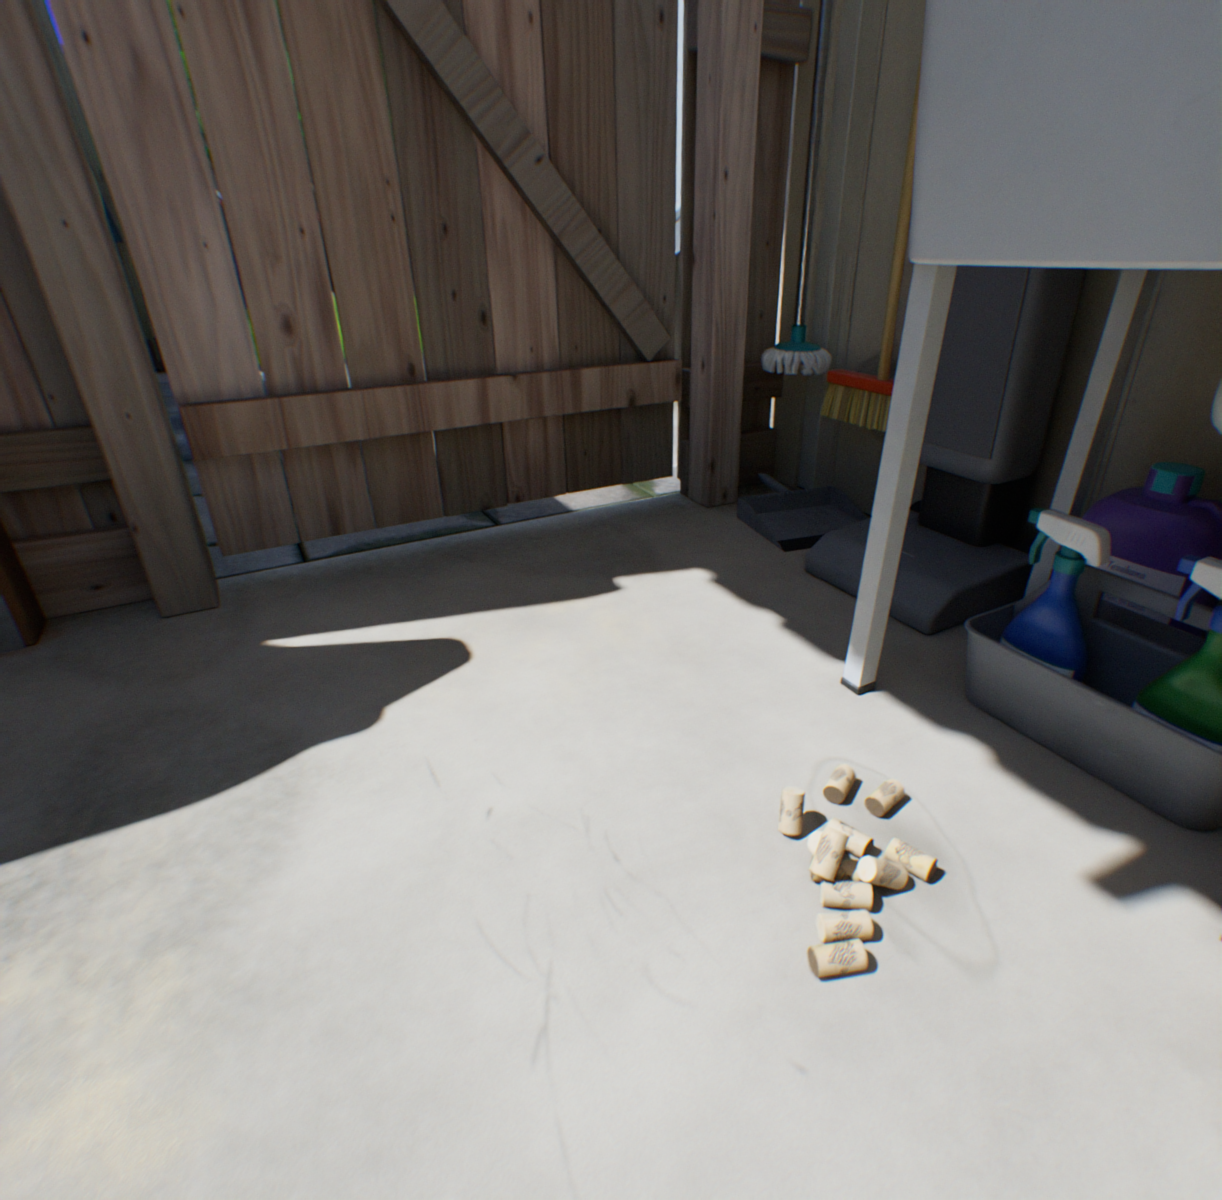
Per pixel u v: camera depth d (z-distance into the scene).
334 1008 0.582
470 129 1.240
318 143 1.144
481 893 0.686
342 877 0.703
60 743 0.897
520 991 0.595
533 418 1.470
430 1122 0.507
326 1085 0.529
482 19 1.187
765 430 1.793
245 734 0.910
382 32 1.130
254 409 1.215
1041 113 0.587
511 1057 0.546
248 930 0.649
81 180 0.941
